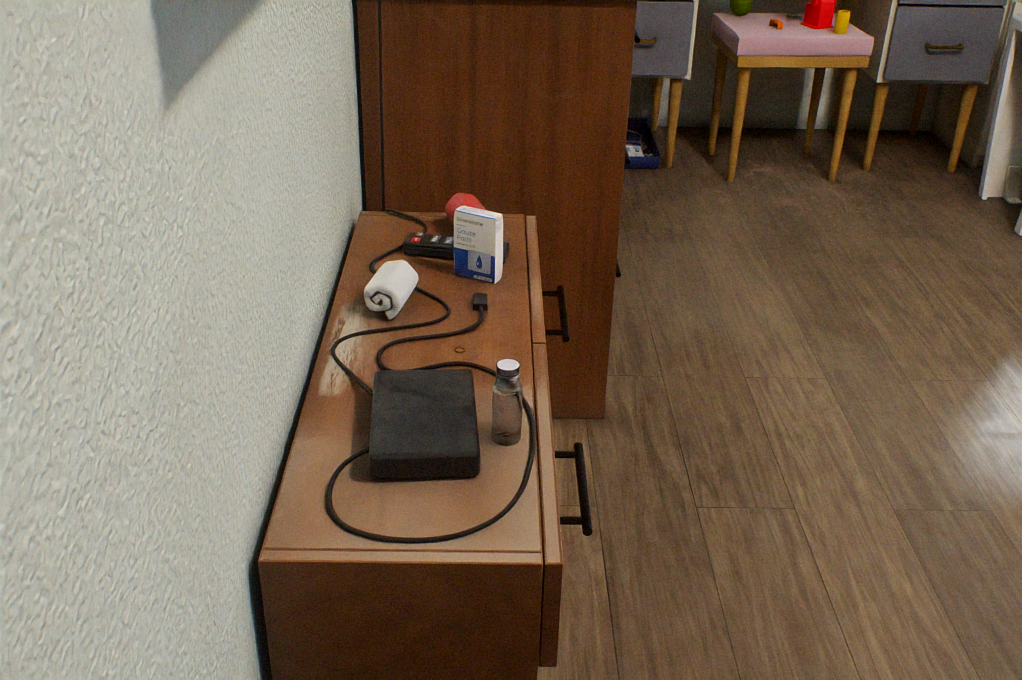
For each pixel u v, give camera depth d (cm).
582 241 196.4
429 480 115.3
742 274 276.1
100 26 63.3
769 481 198.9
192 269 83.6
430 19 176.2
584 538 183.5
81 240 60.9
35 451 55.1
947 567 179.1
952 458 206.6
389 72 180.5
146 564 73.4
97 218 63.3
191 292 83.4
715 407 220.6
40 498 55.8
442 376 127.3
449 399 122.9
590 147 187.4
